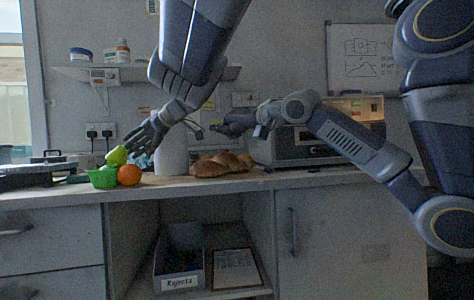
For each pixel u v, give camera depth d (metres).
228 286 0.624
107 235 0.543
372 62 1.259
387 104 1.292
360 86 1.254
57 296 0.516
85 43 1.076
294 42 1.210
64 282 0.517
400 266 0.629
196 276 0.618
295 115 0.406
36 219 0.505
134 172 0.539
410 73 0.317
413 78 0.315
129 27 1.099
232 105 1.158
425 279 0.640
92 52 1.081
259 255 0.773
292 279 0.589
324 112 0.378
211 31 0.175
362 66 1.252
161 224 1.096
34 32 0.992
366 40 1.251
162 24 0.195
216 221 1.131
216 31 0.172
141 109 1.116
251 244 0.879
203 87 0.269
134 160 0.830
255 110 0.500
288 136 0.675
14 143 1.079
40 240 0.508
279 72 1.203
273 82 1.201
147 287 0.644
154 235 0.958
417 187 0.322
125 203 0.652
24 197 0.482
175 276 0.608
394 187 0.336
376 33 1.257
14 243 0.501
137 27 1.104
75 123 1.079
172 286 0.607
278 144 0.672
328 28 1.216
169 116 0.580
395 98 1.297
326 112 0.378
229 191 0.537
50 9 1.053
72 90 1.074
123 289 0.607
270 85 1.199
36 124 1.042
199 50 0.203
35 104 1.039
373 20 1.266
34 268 0.508
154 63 0.259
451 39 0.283
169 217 1.100
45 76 1.057
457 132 0.297
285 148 0.675
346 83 1.243
